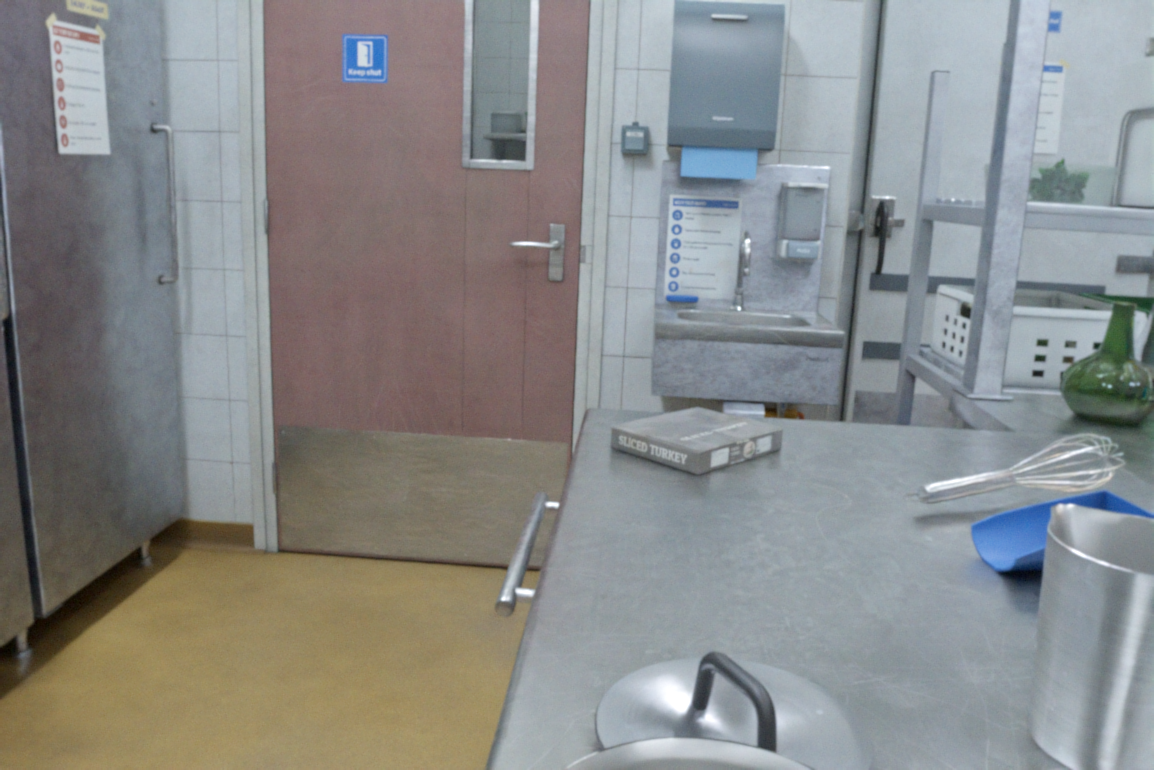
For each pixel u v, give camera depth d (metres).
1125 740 0.424
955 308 1.914
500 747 0.451
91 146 2.183
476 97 5.383
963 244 3.100
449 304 2.663
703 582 0.651
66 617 2.388
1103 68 2.938
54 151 2.046
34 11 1.935
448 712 2.051
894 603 0.627
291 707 2.038
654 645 0.558
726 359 2.252
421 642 2.360
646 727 0.460
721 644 0.562
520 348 2.674
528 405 2.709
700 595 0.630
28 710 1.961
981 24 2.942
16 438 2.009
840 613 0.610
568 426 2.713
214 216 2.663
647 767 0.349
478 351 2.686
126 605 2.476
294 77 2.557
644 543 0.719
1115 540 0.486
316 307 2.697
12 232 1.922
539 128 2.534
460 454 2.758
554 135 2.535
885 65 2.996
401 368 2.717
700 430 0.963
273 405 2.784
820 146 2.484
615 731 0.450
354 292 2.678
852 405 3.252
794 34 2.426
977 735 0.472
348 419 2.765
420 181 2.593
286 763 1.839
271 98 2.575
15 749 1.823
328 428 2.776
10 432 1.954
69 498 2.184
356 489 2.811
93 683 2.085
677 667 0.514
